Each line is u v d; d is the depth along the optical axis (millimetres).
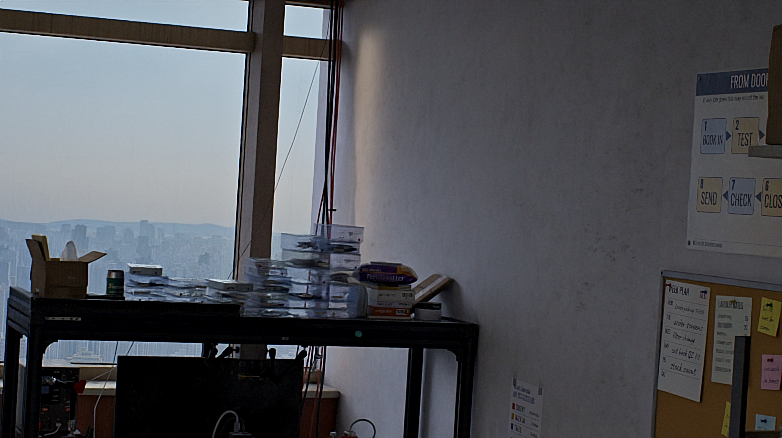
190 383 5279
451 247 5346
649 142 4204
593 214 4463
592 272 4451
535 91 4831
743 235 3782
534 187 4805
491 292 5044
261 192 6237
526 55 4900
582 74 4563
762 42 3756
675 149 4085
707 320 3878
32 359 4609
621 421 4265
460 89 5343
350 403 6150
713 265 3898
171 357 5252
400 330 5005
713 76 3934
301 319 4890
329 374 6384
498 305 4993
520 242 4873
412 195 5682
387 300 5144
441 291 5302
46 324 4620
